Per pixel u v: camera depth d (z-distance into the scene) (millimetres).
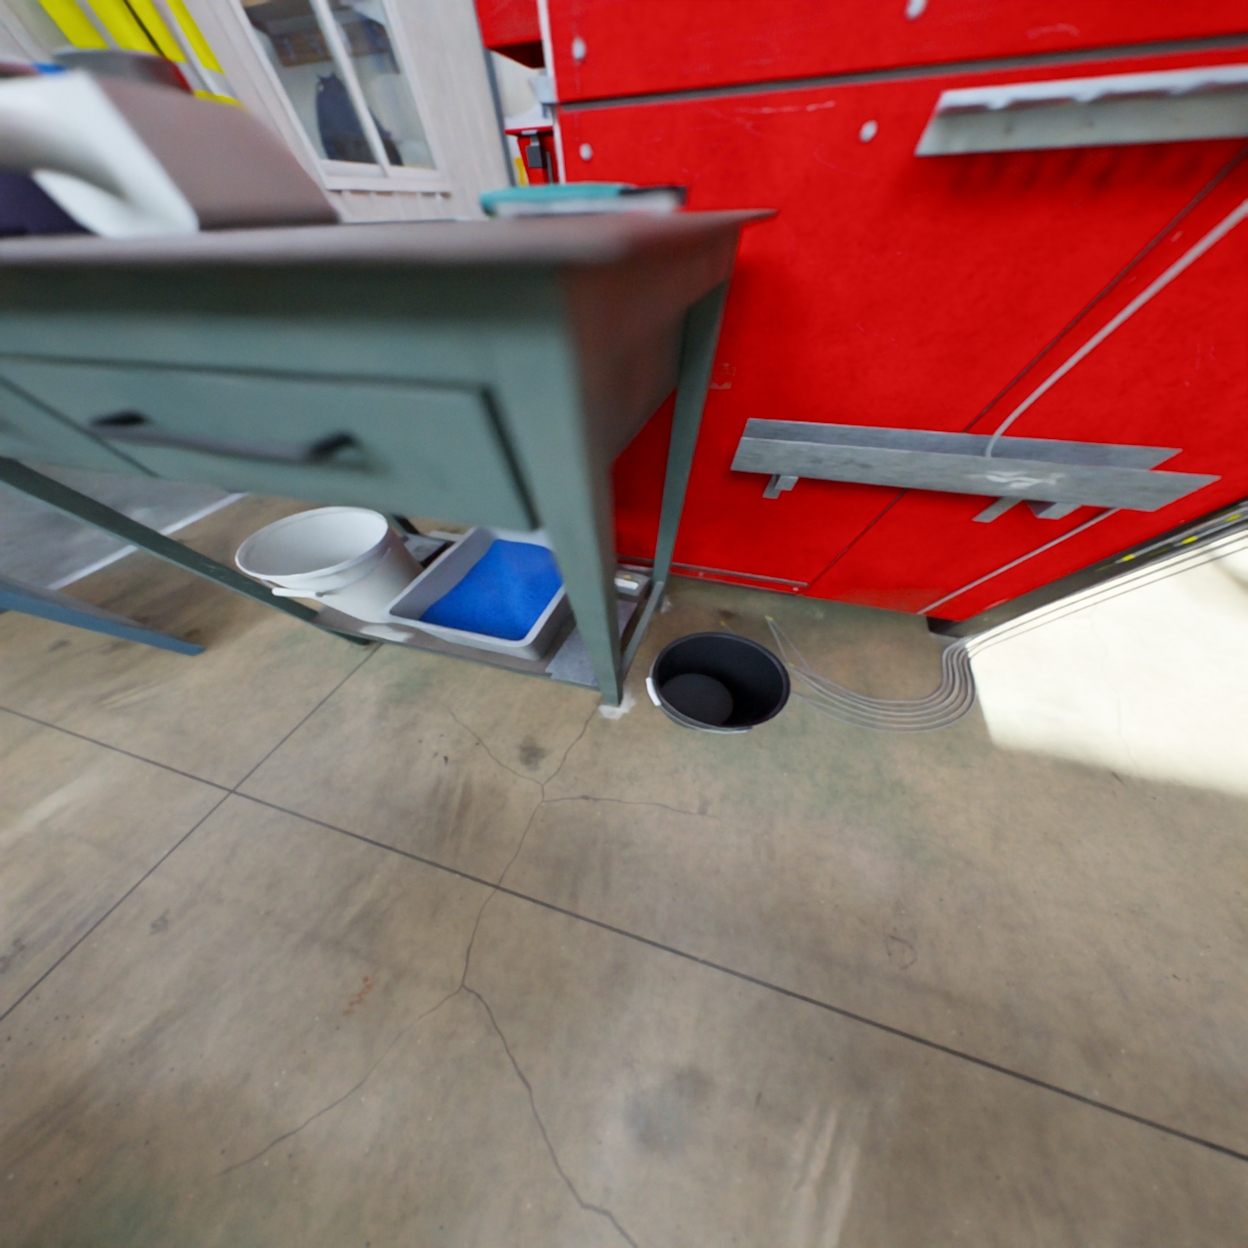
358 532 749
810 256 372
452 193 1980
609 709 837
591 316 126
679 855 645
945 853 637
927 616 989
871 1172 429
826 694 849
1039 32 246
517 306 111
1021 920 575
